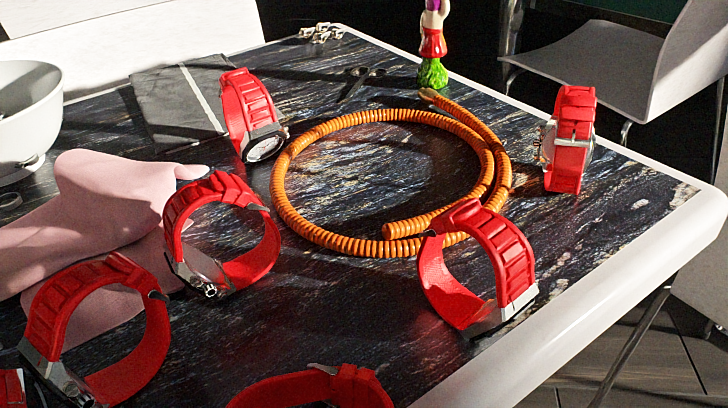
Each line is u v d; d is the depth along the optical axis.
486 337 0.273
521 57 1.362
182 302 0.340
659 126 1.912
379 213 0.401
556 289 0.329
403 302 0.329
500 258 0.257
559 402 1.077
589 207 0.391
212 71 0.635
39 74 0.504
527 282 0.275
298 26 3.052
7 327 0.333
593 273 0.339
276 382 0.262
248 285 0.348
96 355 0.311
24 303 0.337
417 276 0.346
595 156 0.445
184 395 0.285
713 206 0.387
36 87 0.509
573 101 0.363
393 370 0.290
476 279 0.340
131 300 0.336
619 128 1.919
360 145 0.484
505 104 0.529
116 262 0.260
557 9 2.908
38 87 0.508
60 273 0.251
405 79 0.592
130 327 0.326
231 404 0.246
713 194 0.395
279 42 0.713
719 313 0.684
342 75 0.612
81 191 0.381
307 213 0.407
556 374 1.128
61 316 0.235
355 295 0.336
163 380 0.294
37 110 0.428
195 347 0.311
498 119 0.506
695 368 1.119
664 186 0.406
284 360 0.299
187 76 0.628
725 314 0.676
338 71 0.622
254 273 0.352
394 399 0.275
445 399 0.275
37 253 0.377
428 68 0.555
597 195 0.402
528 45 2.602
